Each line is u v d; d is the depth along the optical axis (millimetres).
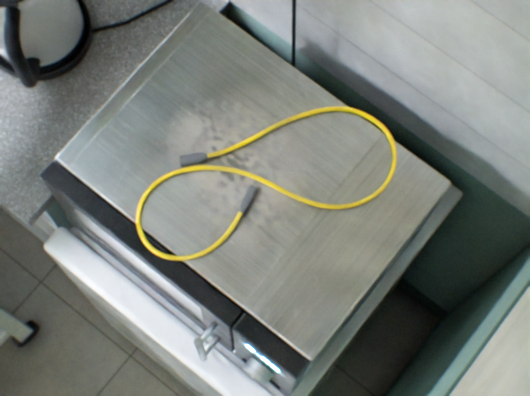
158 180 1319
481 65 1255
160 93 1365
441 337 1949
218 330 1391
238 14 1684
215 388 1520
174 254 1299
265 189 1324
